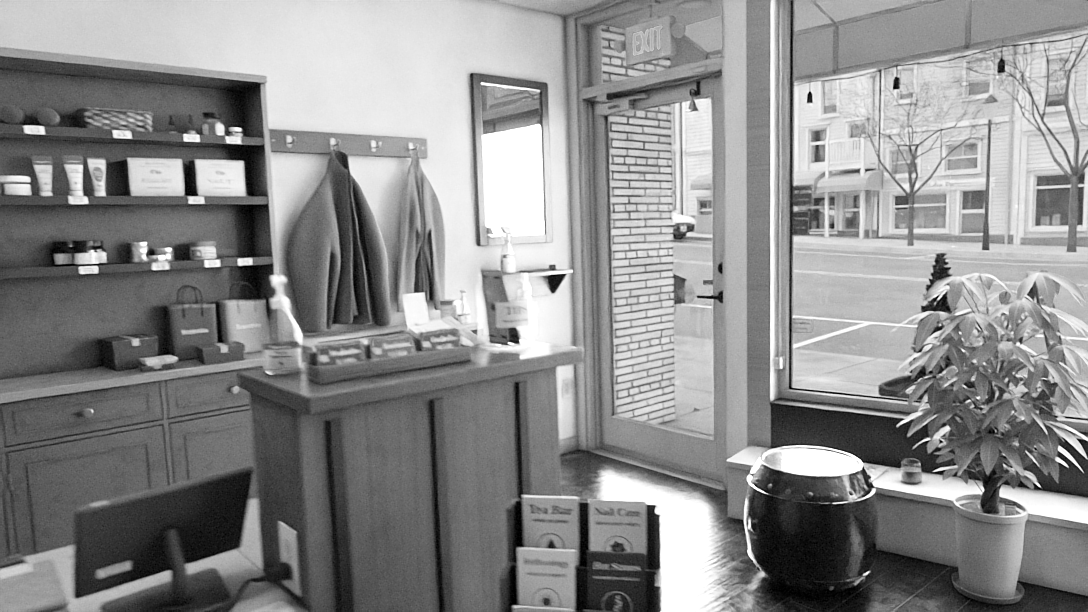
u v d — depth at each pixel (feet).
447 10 12.840
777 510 8.994
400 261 12.135
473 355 4.842
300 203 11.365
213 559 4.831
